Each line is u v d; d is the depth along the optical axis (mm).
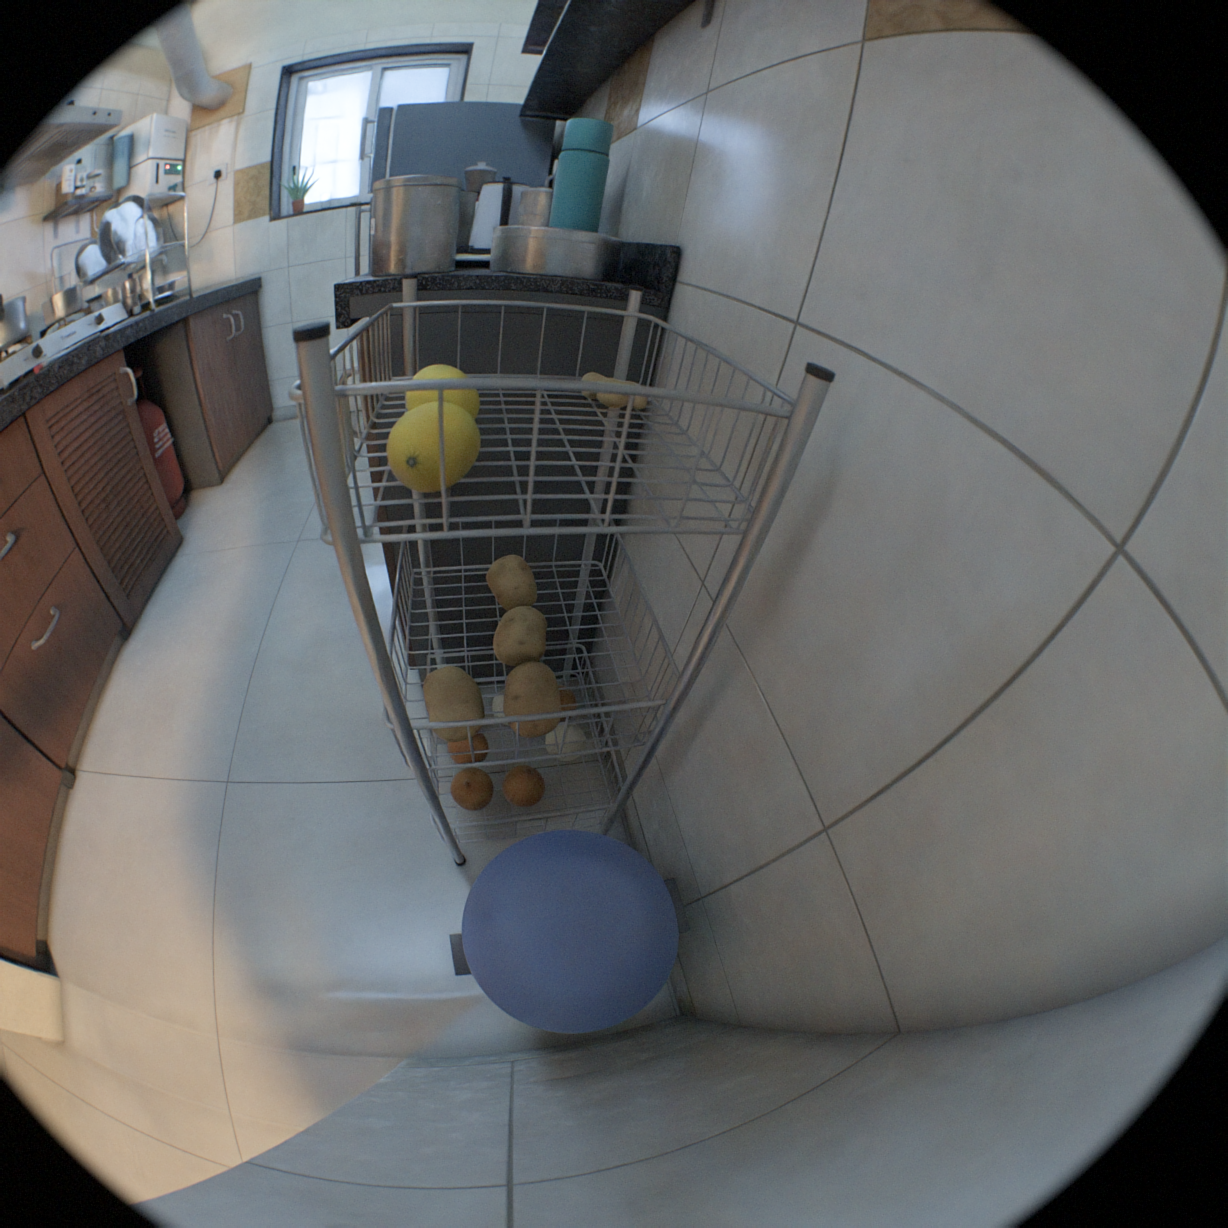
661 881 468
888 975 218
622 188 579
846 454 277
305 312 1573
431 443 236
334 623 1065
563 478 312
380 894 658
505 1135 191
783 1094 175
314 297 1534
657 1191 97
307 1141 130
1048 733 141
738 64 207
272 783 749
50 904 344
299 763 795
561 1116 227
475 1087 325
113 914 427
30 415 376
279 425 1883
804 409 219
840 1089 148
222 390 1317
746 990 402
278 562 1189
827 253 238
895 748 250
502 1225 72
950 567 205
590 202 524
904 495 233
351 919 612
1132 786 87
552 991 353
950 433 189
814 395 211
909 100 96
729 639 462
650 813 711
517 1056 467
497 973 364
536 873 442
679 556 564
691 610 545
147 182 534
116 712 728
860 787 280
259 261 1285
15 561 409
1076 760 123
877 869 253
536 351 517
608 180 635
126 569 861
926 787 221
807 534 332
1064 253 75
